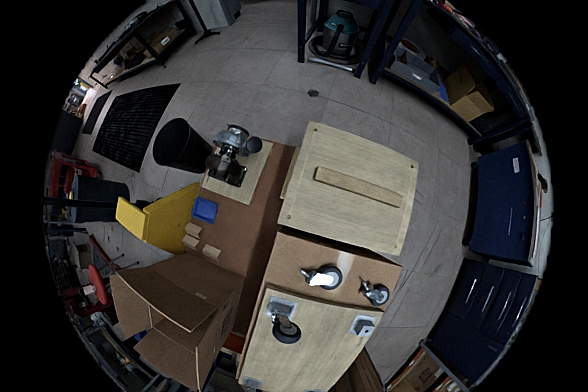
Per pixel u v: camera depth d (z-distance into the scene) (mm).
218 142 584
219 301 501
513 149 385
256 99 950
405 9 401
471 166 926
